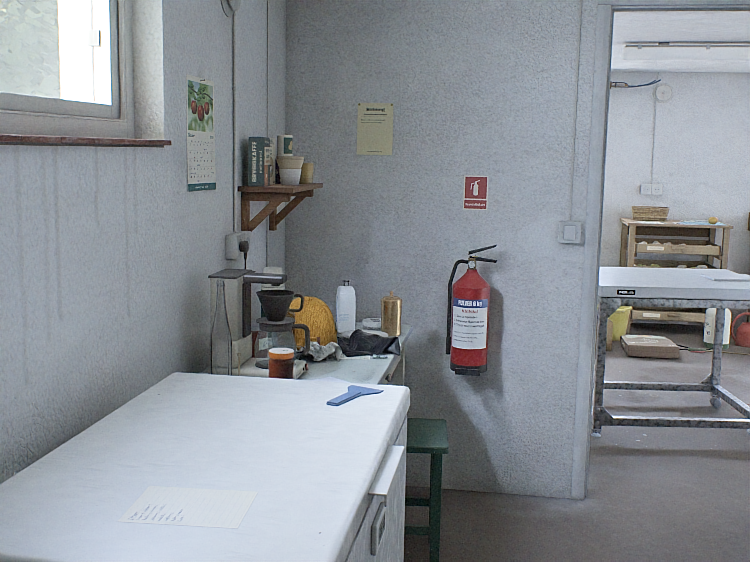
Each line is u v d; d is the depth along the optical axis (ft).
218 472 5.187
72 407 6.441
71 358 6.395
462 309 11.478
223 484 5.004
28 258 5.769
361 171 11.964
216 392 6.878
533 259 11.756
